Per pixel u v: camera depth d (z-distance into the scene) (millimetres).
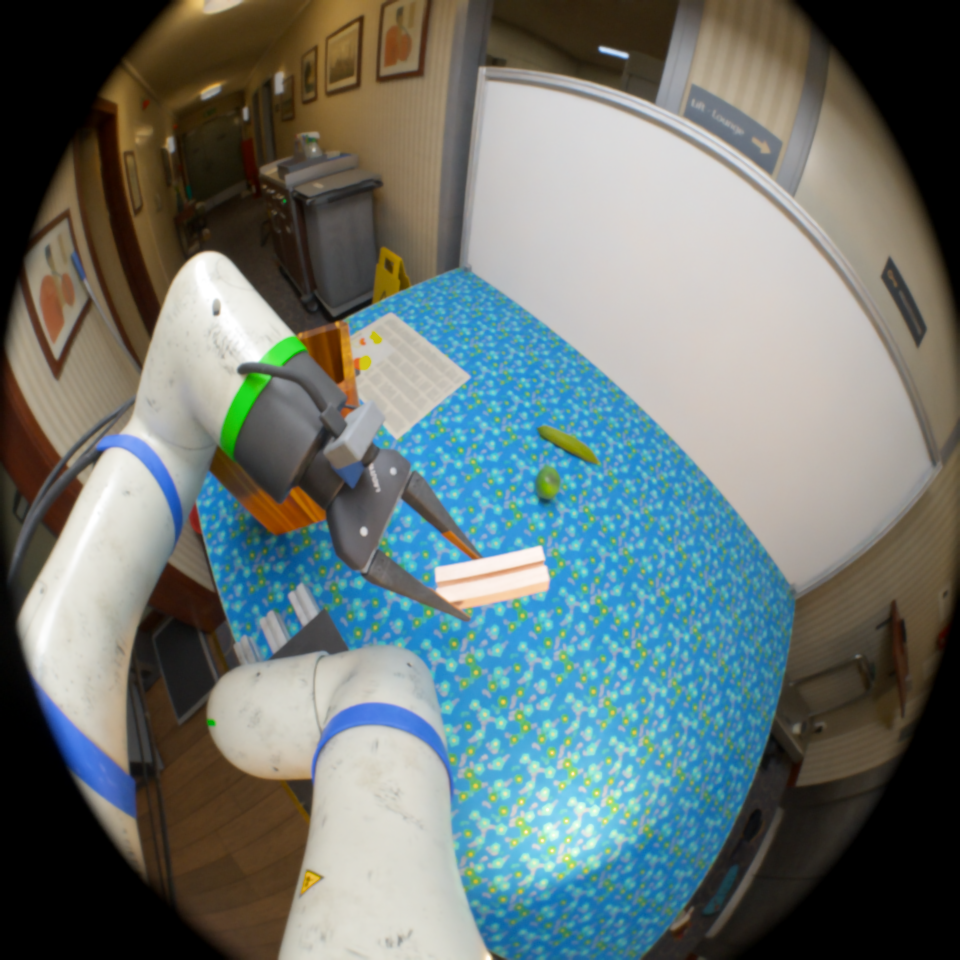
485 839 348
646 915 194
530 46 2311
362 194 1389
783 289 438
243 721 192
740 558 713
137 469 120
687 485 825
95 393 395
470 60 789
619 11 929
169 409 146
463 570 310
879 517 308
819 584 541
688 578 667
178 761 510
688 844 297
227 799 541
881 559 341
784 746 638
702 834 303
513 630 571
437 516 293
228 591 492
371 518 236
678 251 629
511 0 1273
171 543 152
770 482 664
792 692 756
